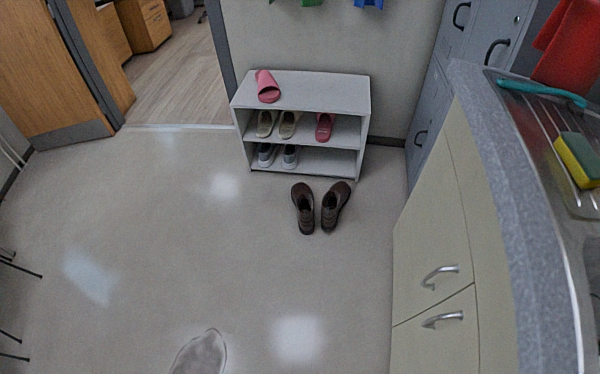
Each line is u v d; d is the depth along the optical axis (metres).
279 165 1.437
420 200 0.764
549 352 0.173
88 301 1.028
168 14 3.344
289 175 1.456
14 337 0.794
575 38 0.303
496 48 0.527
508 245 0.271
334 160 1.452
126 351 0.916
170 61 2.335
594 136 0.360
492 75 0.438
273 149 1.443
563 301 0.199
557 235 0.243
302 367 0.927
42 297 1.002
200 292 1.095
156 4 2.268
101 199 1.382
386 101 1.320
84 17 1.180
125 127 1.759
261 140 1.264
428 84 1.100
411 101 1.292
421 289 0.655
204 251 1.207
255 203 1.357
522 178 0.293
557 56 0.346
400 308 0.813
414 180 1.264
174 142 1.632
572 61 0.336
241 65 1.242
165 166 1.515
